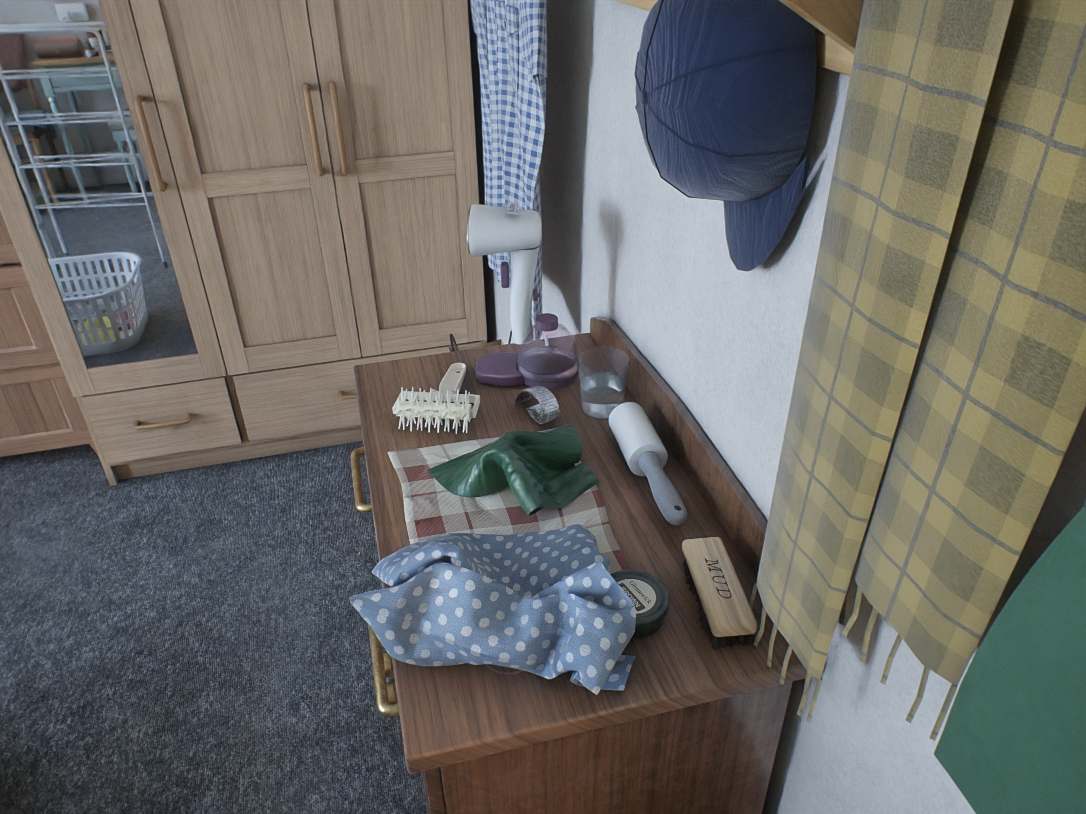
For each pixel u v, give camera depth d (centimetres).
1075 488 47.4
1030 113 41.6
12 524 220.6
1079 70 38.1
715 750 84.4
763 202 71.6
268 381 227.1
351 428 244.1
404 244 216.6
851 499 59.7
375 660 89.7
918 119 47.1
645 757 81.8
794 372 76.5
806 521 66.3
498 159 147.0
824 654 67.9
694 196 72.4
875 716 71.9
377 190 207.3
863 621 71.5
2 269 208.9
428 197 211.5
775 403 81.0
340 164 200.9
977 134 43.6
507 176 137.9
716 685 76.4
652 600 82.1
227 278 209.6
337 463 240.9
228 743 162.1
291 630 186.6
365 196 207.3
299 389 230.8
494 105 142.2
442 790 79.5
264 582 199.8
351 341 226.9
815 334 61.5
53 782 155.8
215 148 192.5
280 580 200.3
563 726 73.6
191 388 222.4
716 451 96.0
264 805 150.9
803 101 62.6
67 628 188.7
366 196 207.4
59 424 237.9
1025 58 41.3
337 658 179.5
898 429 55.2
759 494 87.5
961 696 52.8
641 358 115.5
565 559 84.7
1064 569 43.4
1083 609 41.6
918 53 46.7
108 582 201.1
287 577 201.1
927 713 64.5
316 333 223.8
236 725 165.6
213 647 182.9
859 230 54.5
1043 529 50.2
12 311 215.7
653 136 68.8
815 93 66.5
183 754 160.2
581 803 83.3
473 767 75.5
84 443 242.3
